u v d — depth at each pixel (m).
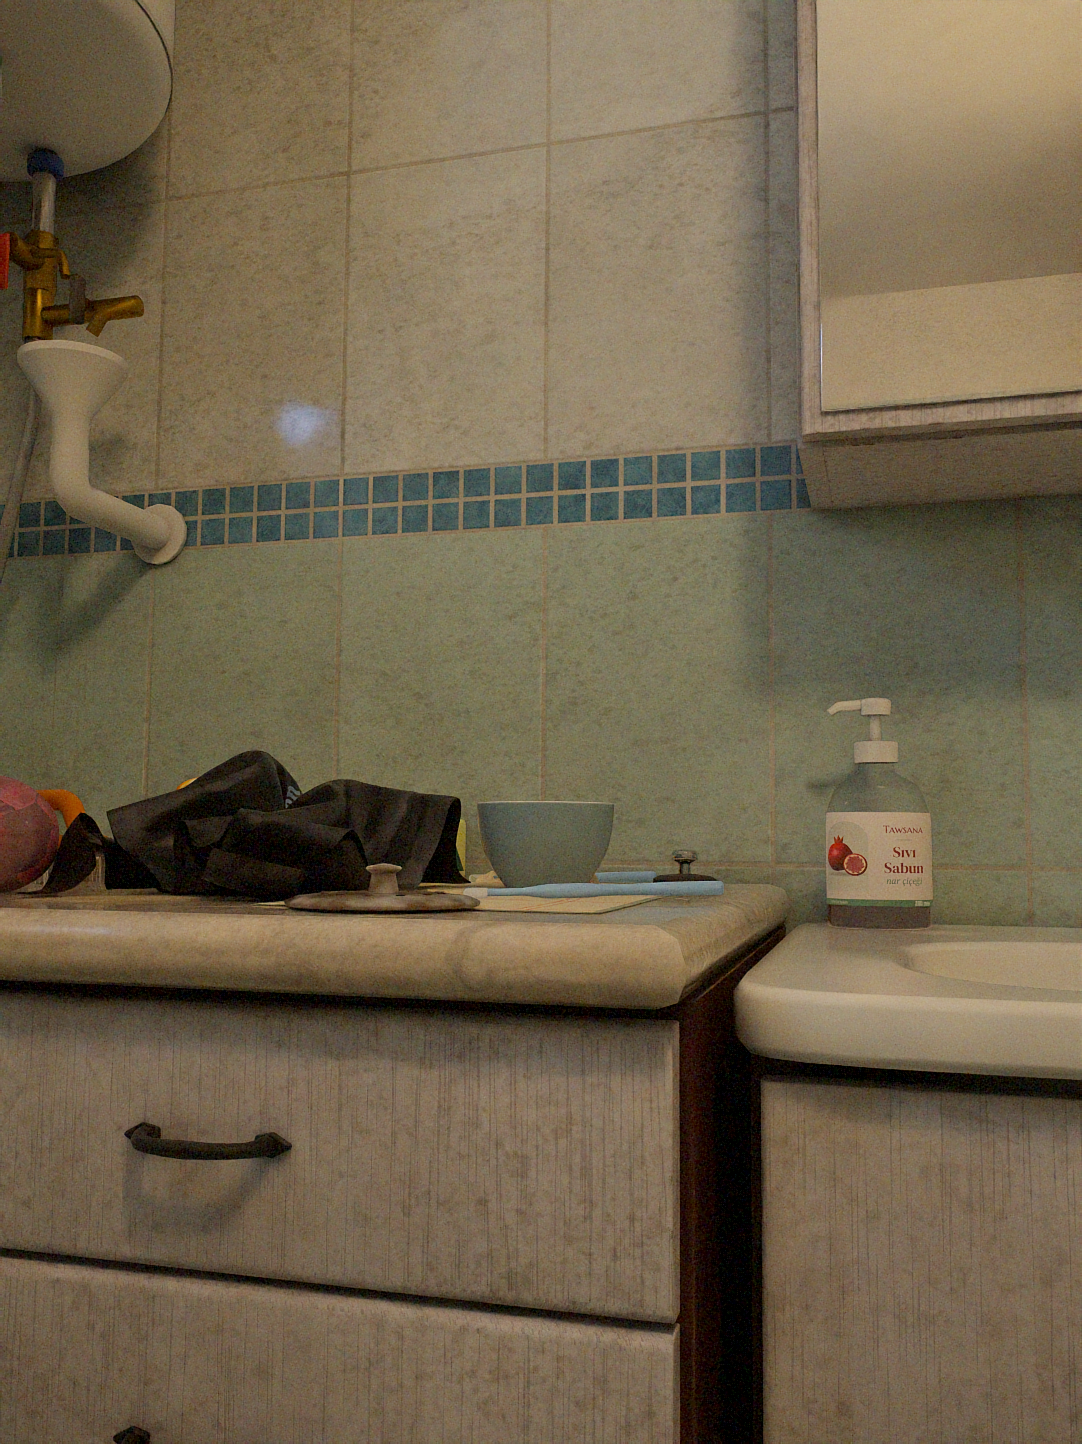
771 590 1.052
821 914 1.017
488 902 0.680
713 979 0.632
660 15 1.125
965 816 0.994
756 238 1.083
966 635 1.006
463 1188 0.544
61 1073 0.603
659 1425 0.513
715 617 1.063
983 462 0.912
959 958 0.805
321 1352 0.555
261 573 1.184
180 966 0.564
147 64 1.063
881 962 0.676
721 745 1.051
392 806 0.852
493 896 0.749
